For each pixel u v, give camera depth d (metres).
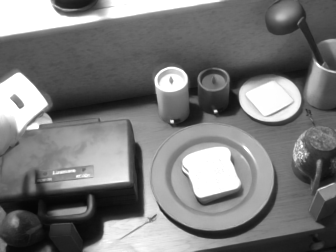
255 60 1.167
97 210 0.996
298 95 1.121
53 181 0.932
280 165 1.029
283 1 0.969
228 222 0.936
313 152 0.914
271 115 1.101
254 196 0.969
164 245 0.939
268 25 0.976
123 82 1.154
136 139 1.098
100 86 1.153
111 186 0.922
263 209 0.970
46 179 0.936
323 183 0.993
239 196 0.984
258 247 1.046
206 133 1.071
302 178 0.995
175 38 1.062
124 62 1.098
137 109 1.151
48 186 0.927
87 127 1.008
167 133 1.102
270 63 1.185
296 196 0.983
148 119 1.130
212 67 1.162
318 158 0.914
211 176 0.988
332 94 1.057
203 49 1.106
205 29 1.055
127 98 1.174
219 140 1.065
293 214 0.959
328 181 0.998
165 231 0.957
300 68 1.220
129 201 0.977
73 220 0.907
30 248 0.955
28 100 0.644
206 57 1.129
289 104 1.110
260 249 1.059
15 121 0.633
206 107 1.111
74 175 0.937
